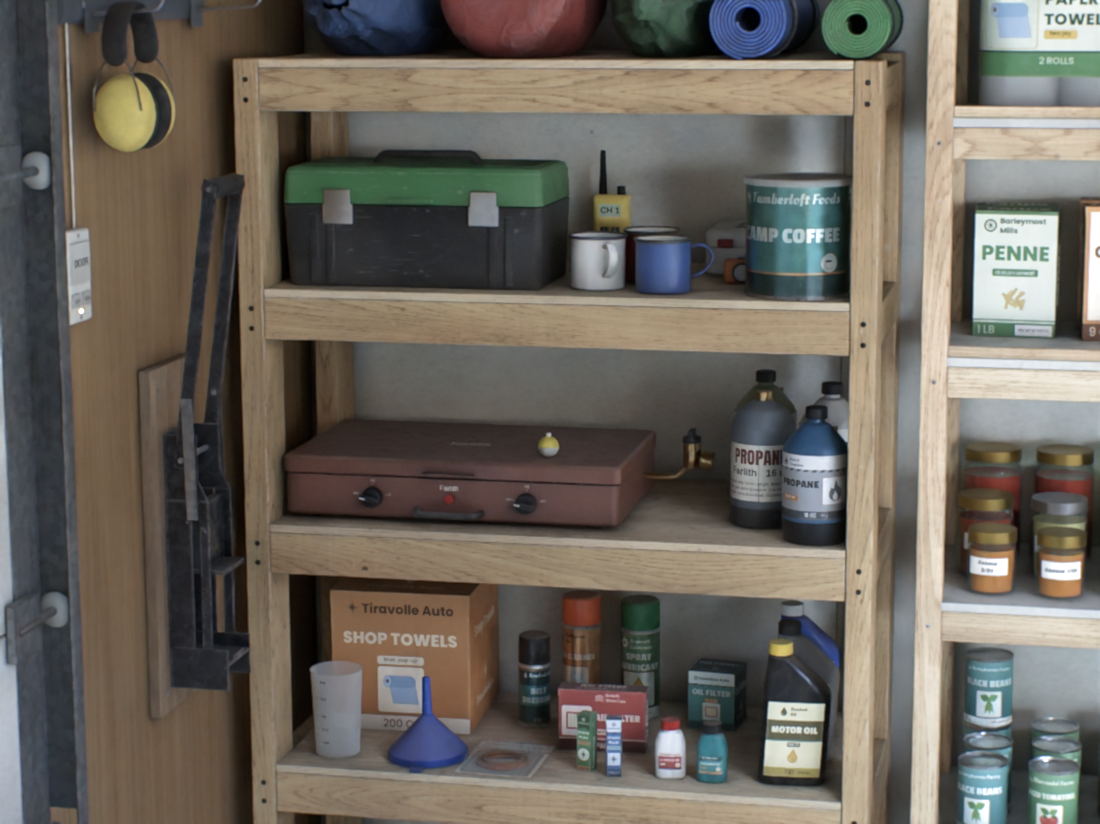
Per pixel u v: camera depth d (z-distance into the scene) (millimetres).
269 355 3651
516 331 3539
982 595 3553
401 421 3969
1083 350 3412
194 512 3406
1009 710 3808
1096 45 3428
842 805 3557
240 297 3622
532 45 3498
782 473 3541
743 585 3532
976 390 3453
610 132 3935
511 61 3473
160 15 3378
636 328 3500
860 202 3400
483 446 3754
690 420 3989
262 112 3584
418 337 3573
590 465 3605
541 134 3960
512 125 3968
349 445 3767
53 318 2917
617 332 3507
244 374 3641
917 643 3532
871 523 3475
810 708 3607
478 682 3929
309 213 3625
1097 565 3731
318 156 3933
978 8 3777
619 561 3566
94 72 3181
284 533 3673
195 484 3398
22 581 2892
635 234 3638
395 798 3708
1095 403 3843
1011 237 3618
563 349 4015
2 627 2847
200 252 3341
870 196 3395
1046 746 3723
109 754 3308
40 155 2868
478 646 3920
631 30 3493
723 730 3900
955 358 3450
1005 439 3883
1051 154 3374
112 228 3257
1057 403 3856
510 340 3544
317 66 3536
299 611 4101
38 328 2923
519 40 3485
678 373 3980
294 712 4093
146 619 3424
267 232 3624
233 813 3809
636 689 3782
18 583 2882
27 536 2902
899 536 3948
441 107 3506
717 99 3418
